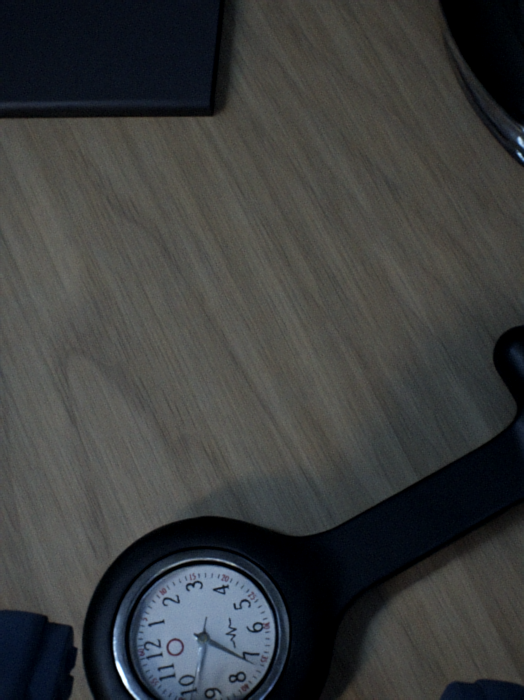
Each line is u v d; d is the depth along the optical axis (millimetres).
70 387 254
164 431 249
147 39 269
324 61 267
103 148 268
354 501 241
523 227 251
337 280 253
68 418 252
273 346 251
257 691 224
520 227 251
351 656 233
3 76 271
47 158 269
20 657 180
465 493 232
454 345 246
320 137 262
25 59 272
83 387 254
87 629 232
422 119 260
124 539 244
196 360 252
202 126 266
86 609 242
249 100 266
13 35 274
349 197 257
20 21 275
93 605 233
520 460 232
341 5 270
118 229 262
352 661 232
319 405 246
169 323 255
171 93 265
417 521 231
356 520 233
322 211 257
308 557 231
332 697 231
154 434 249
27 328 259
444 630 232
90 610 233
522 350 234
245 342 252
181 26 269
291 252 256
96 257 261
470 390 243
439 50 264
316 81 266
